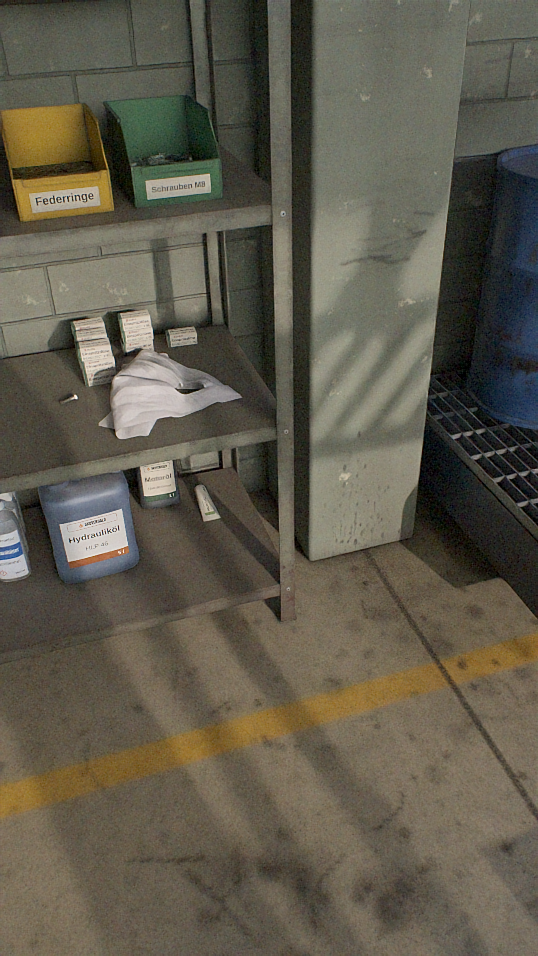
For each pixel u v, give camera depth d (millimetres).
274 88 1192
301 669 1747
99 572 1809
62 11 1491
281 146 1244
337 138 1437
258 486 2285
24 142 1389
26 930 1308
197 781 1526
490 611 1878
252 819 1459
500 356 1931
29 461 1461
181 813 1472
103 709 1670
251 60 1643
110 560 1805
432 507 2210
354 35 1348
